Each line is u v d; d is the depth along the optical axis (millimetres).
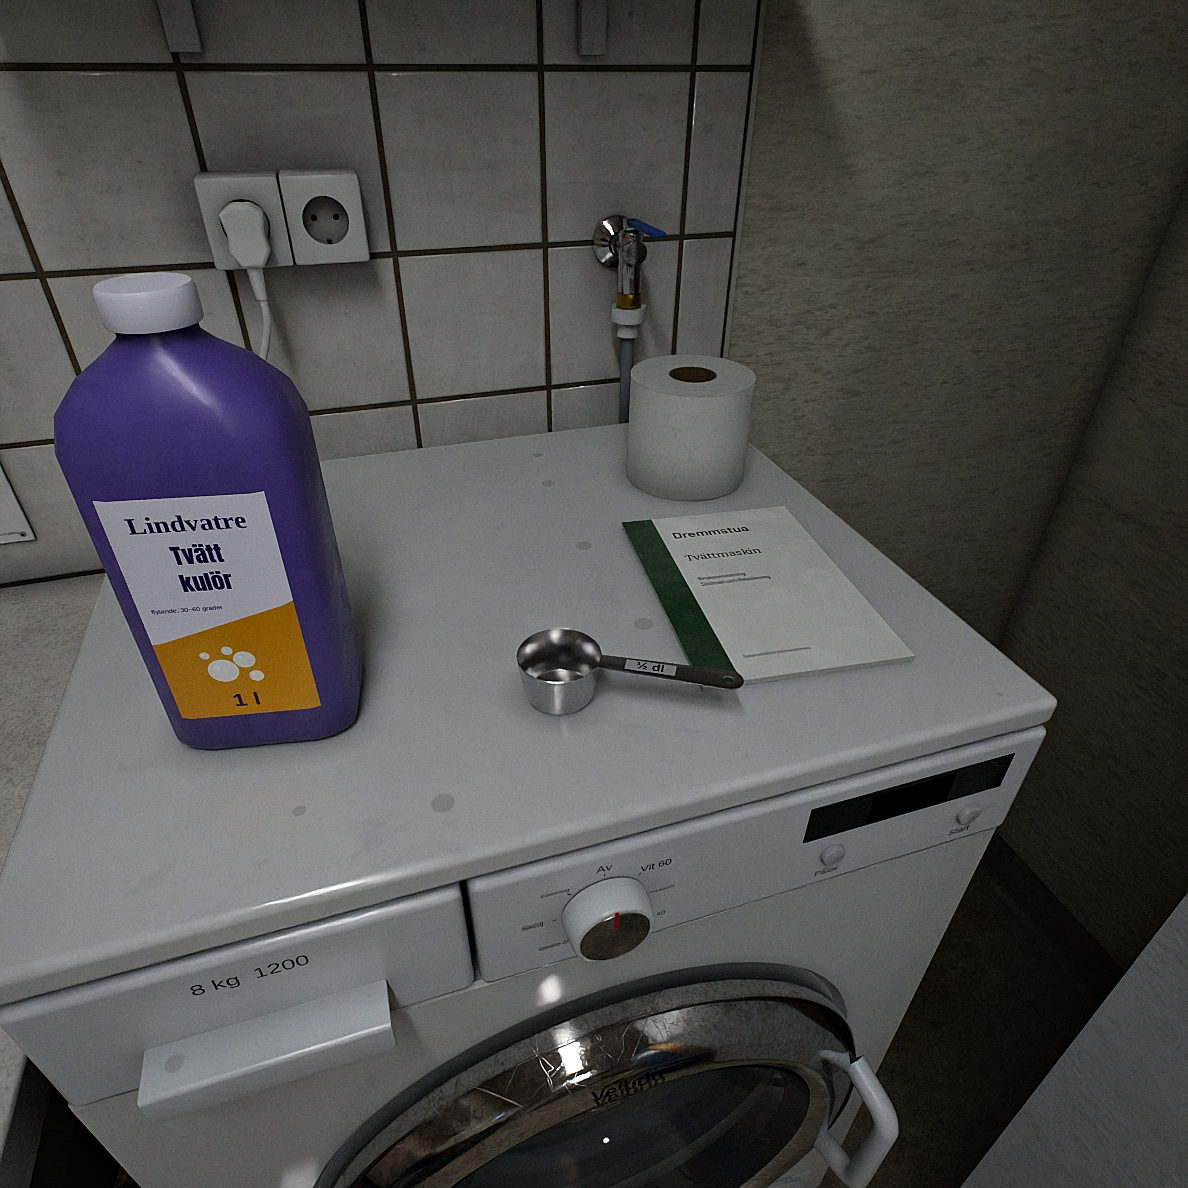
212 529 357
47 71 596
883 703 475
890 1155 1154
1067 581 1260
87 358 711
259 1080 385
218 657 399
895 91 807
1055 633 1300
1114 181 950
